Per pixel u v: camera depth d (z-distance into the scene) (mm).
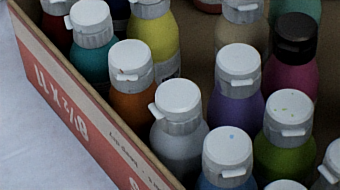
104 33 447
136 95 425
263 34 458
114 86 427
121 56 415
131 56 414
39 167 498
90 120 454
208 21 566
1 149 513
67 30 484
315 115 490
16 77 559
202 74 530
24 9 506
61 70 457
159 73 492
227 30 458
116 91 430
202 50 546
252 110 417
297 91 380
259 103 420
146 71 415
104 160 471
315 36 410
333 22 547
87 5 448
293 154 385
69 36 487
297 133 369
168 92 392
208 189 380
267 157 392
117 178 465
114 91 432
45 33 493
